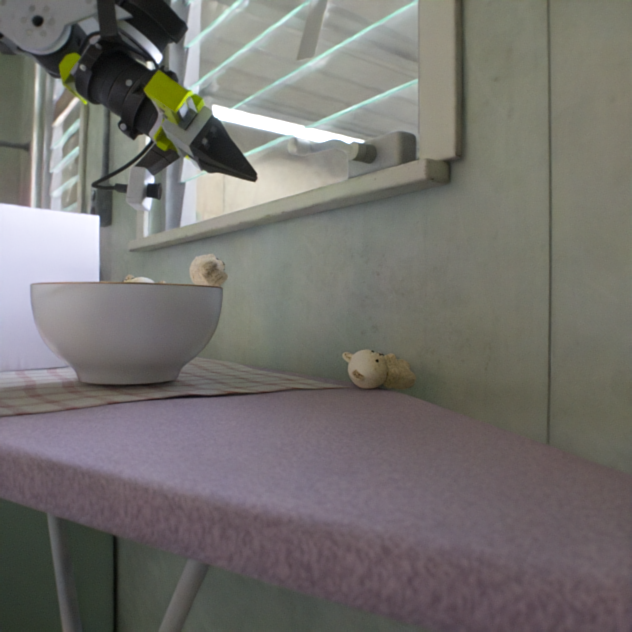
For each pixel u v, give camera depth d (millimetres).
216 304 536
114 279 1426
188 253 1056
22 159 2661
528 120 483
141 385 536
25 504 282
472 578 169
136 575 1274
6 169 2676
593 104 436
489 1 516
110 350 478
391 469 265
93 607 1342
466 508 212
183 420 376
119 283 465
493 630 164
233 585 899
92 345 476
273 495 226
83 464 268
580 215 444
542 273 471
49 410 398
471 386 529
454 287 547
